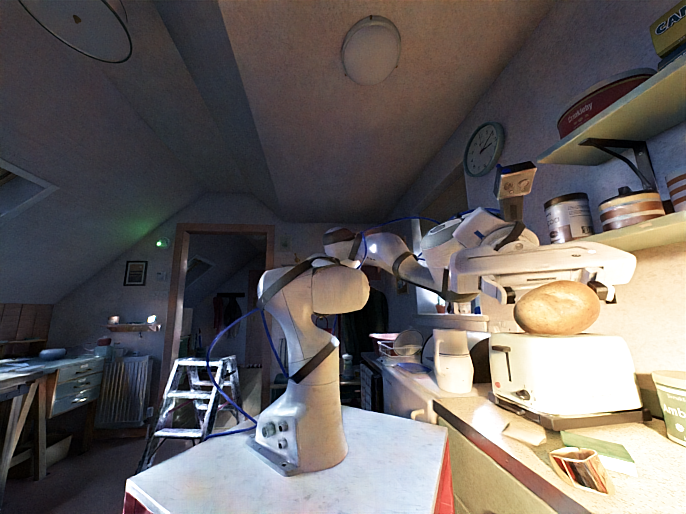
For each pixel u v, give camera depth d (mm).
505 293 285
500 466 443
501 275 326
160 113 1643
